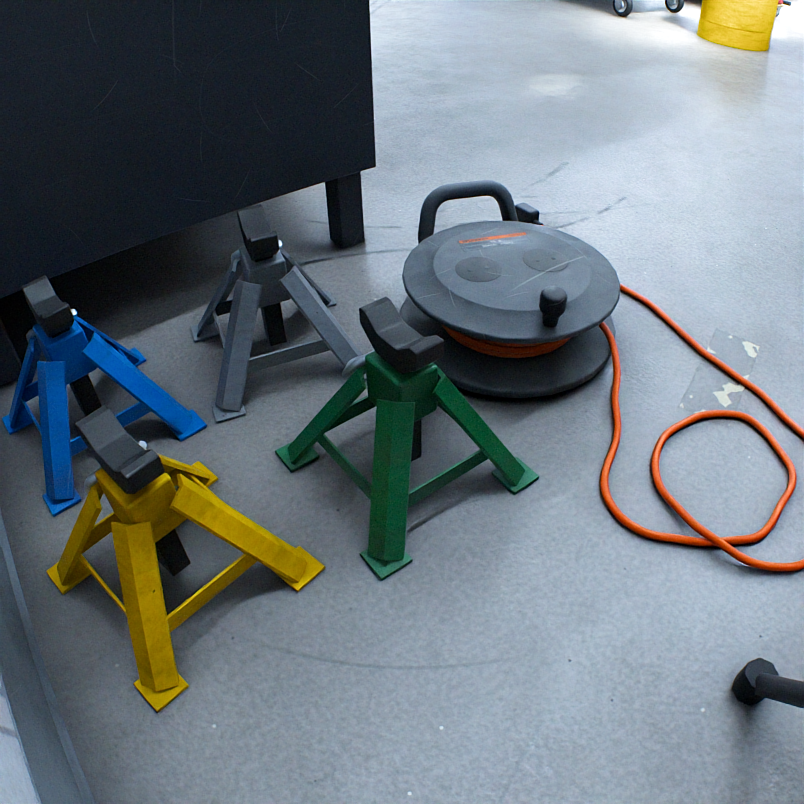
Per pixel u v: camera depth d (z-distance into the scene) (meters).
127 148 0.692
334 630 0.532
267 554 0.539
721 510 0.613
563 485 0.643
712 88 1.652
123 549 0.464
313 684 0.496
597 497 0.631
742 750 0.439
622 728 0.462
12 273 0.687
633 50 1.930
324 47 0.760
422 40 1.960
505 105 1.465
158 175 0.733
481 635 0.527
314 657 0.513
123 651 0.511
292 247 0.985
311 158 0.844
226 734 0.463
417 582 0.566
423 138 1.305
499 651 0.516
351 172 0.894
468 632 0.529
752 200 1.120
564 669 0.502
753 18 1.993
